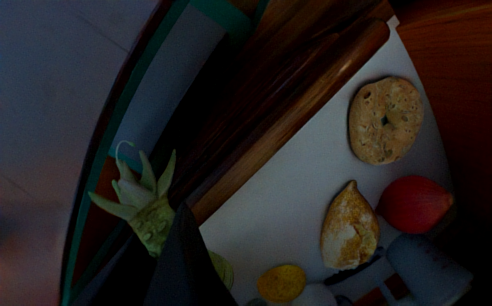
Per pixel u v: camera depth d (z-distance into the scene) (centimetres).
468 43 9.3
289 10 86.2
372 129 15.3
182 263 6.1
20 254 15.5
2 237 14.3
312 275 26.8
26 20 8.0
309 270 26.1
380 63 15.7
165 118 76.9
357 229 17.6
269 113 16.1
